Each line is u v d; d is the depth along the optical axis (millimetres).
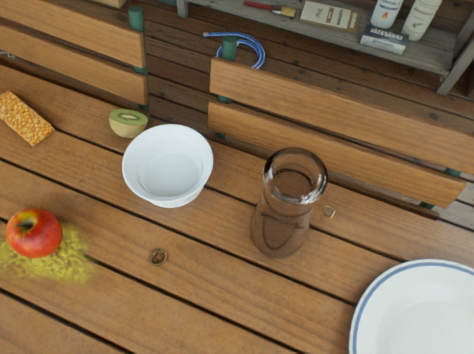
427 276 509
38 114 653
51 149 619
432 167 1444
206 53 1714
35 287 515
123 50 609
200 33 1773
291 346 486
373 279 524
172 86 1620
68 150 619
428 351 477
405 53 1557
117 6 1841
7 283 517
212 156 557
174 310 502
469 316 497
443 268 513
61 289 514
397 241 550
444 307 502
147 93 684
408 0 1581
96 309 502
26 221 500
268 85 550
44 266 529
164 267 529
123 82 658
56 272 524
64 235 550
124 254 538
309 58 1703
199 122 1532
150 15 1828
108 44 614
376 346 469
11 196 579
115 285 517
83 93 723
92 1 1874
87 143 625
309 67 1678
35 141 615
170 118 1540
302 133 587
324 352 480
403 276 508
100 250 540
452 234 556
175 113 1553
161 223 563
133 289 515
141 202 576
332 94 525
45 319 496
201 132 1511
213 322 496
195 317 499
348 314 502
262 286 518
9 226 493
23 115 634
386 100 1593
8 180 592
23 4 632
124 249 541
